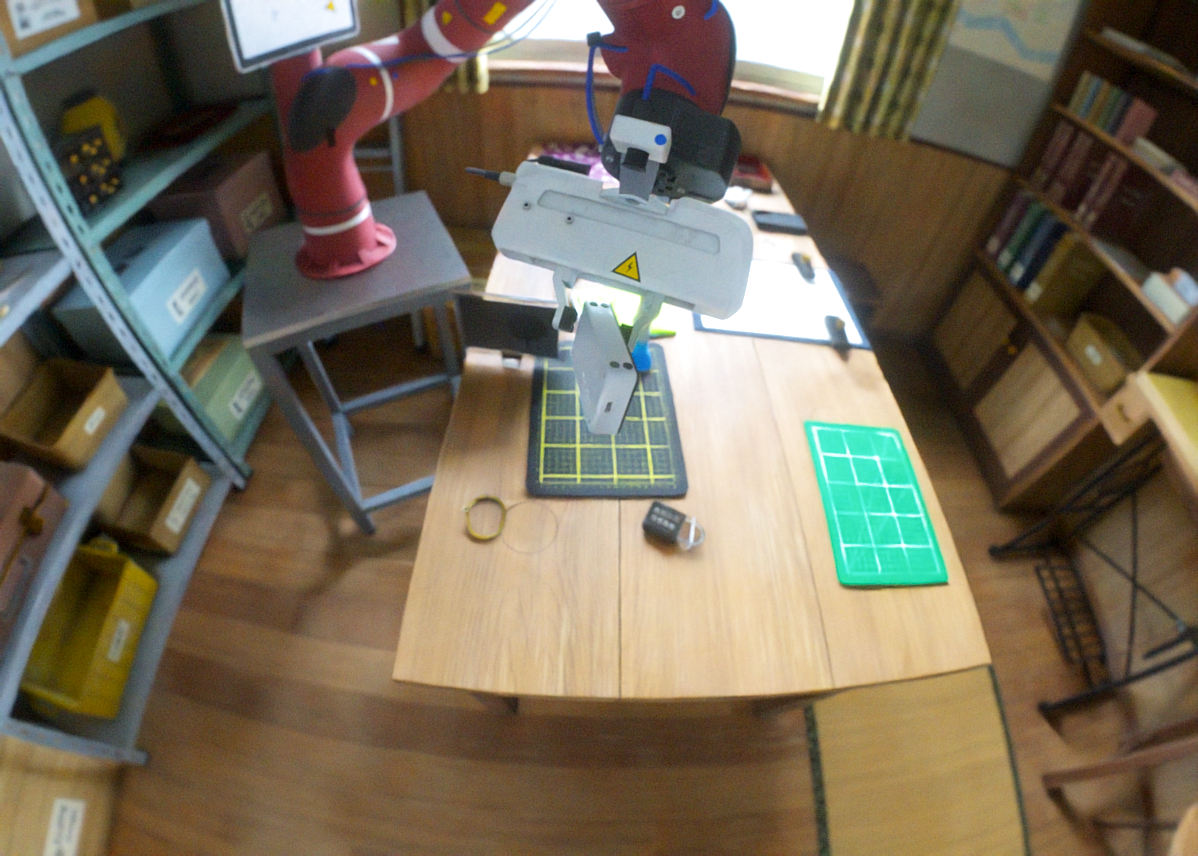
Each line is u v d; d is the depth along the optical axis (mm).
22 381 827
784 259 1053
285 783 856
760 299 935
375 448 1501
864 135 1371
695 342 842
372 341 1822
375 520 1338
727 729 1028
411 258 899
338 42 1192
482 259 1545
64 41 524
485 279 1538
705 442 700
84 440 797
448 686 465
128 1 682
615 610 534
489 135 1446
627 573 564
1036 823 780
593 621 524
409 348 1807
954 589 554
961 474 1558
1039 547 1316
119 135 888
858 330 898
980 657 490
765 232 1130
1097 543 1202
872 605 543
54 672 794
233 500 1328
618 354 328
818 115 1308
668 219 349
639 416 720
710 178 346
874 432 726
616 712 1050
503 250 369
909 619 529
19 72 453
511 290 908
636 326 358
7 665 505
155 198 1140
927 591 553
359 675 1054
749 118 1373
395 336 1847
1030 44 1029
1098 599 1152
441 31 656
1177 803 603
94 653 758
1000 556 1337
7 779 442
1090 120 1011
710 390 768
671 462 670
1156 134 905
